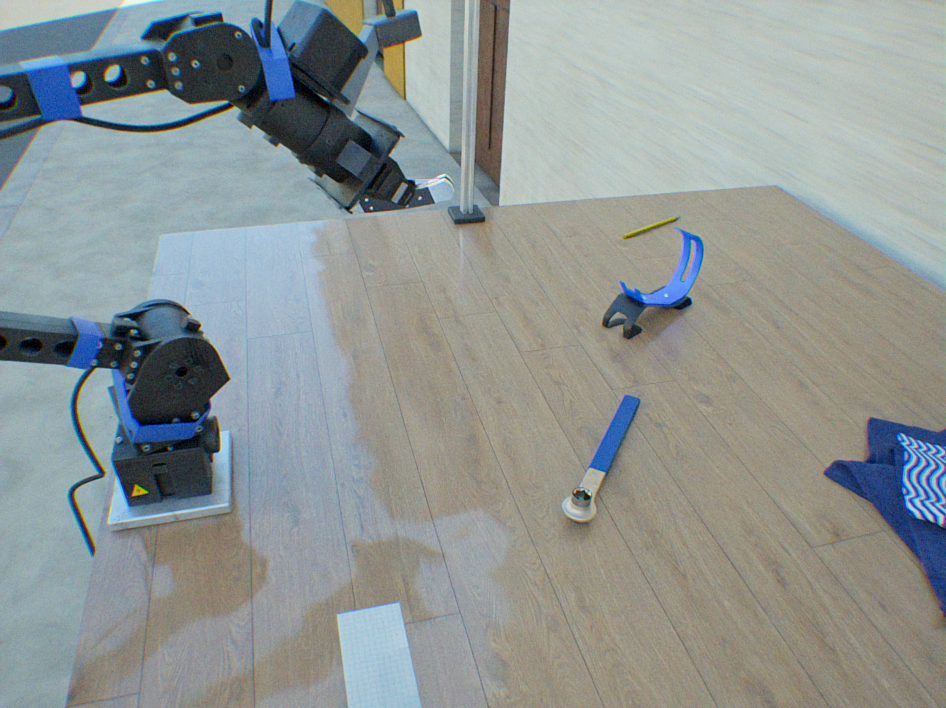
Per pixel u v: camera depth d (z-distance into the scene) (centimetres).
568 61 258.5
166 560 68.4
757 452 83.7
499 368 96.3
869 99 134.9
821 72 145.4
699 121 188.4
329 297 110.5
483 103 391.4
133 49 54.2
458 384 93.1
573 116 261.3
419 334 102.6
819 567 69.8
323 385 92.1
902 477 77.6
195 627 62.5
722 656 61.6
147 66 54.5
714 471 80.8
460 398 90.7
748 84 167.6
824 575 69.0
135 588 65.7
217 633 62.1
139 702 56.6
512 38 307.7
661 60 201.1
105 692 57.2
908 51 125.0
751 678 59.9
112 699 56.7
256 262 119.4
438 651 61.4
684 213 141.5
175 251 122.0
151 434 67.2
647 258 124.6
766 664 61.0
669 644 62.5
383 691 58.2
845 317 109.9
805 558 70.7
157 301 70.0
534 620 64.2
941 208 123.6
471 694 58.2
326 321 104.8
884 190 134.8
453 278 116.6
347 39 61.6
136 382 64.3
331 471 79.2
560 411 89.0
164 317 67.9
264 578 67.1
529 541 71.8
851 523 74.7
